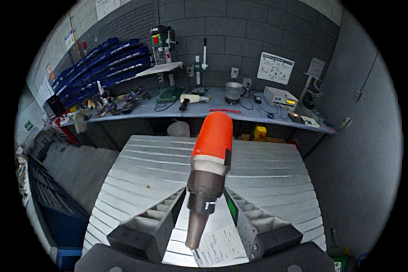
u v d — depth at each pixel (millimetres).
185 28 657
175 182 490
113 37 568
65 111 1031
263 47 732
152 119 1555
